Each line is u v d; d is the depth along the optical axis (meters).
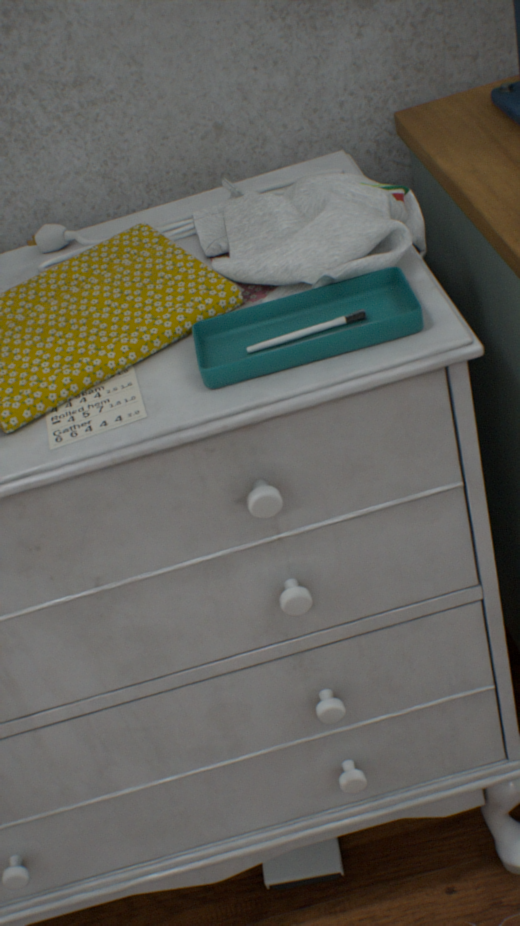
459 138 1.092
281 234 1.007
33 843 1.156
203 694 1.053
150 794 1.136
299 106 1.201
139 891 1.246
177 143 1.205
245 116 1.198
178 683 1.036
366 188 0.977
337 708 1.052
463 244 1.104
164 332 0.932
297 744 1.119
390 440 0.897
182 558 0.941
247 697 1.066
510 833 1.316
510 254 0.902
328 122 1.217
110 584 0.945
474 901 1.328
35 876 1.193
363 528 0.953
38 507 0.882
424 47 1.183
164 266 1.002
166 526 0.916
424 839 1.411
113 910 1.443
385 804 1.198
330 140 1.231
